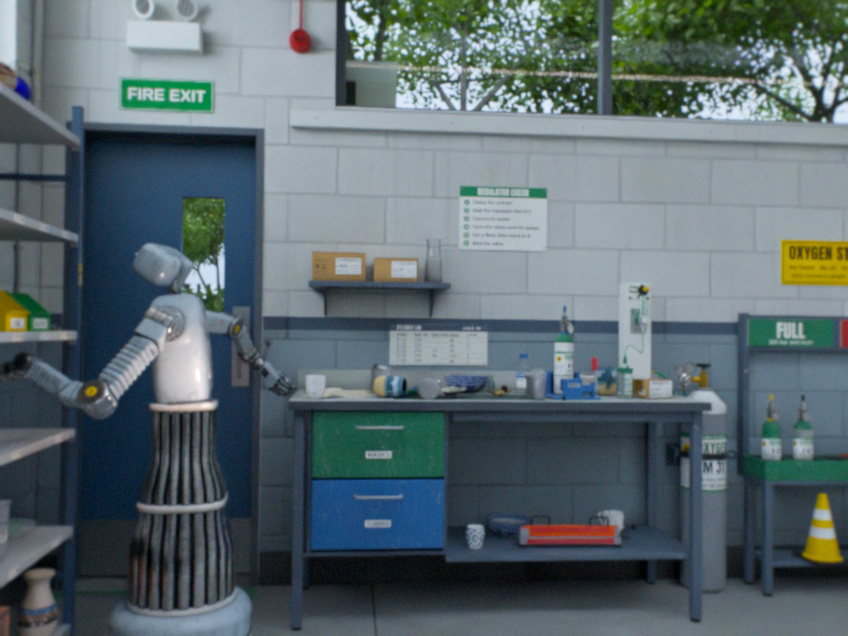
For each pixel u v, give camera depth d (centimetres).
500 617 324.4
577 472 374.6
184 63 360.7
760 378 383.3
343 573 364.0
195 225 3684.2
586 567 374.3
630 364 349.7
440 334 368.9
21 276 333.8
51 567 352.6
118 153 372.4
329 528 308.2
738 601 347.9
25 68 335.6
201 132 360.5
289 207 364.4
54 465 353.3
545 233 374.0
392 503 310.5
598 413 320.0
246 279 376.9
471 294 371.4
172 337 254.4
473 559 318.1
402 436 311.2
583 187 376.6
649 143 379.9
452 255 370.6
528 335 373.2
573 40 1177.4
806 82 1154.2
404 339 367.3
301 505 308.3
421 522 311.4
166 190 374.1
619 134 373.3
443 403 310.5
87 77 356.8
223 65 362.3
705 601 347.2
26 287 339.1
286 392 343.2
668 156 380.9
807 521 384.4
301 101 365.2
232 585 271.6
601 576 374.9
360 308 366.5
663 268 379.6
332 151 366.2
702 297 381.5
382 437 310.5
